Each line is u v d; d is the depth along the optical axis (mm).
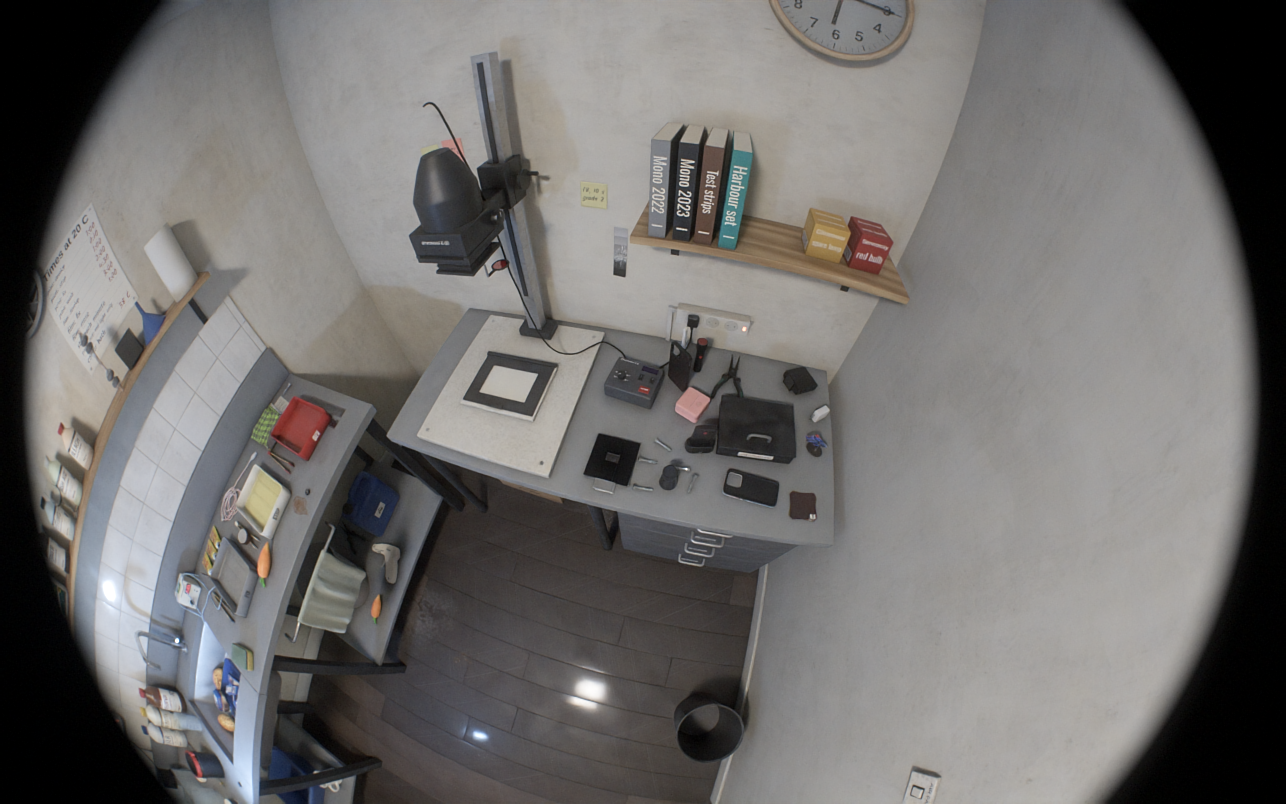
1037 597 224
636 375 1098
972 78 351
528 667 1251
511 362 1147
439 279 1268
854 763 392
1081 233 206
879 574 643
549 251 1075
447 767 888
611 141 759
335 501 1368
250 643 454
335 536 1304
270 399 947
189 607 410
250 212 674
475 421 1031
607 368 1184
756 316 1098
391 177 906
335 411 942
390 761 830
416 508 1440
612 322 1269
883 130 558
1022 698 160
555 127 746
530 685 1201
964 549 410
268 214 758
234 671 450
